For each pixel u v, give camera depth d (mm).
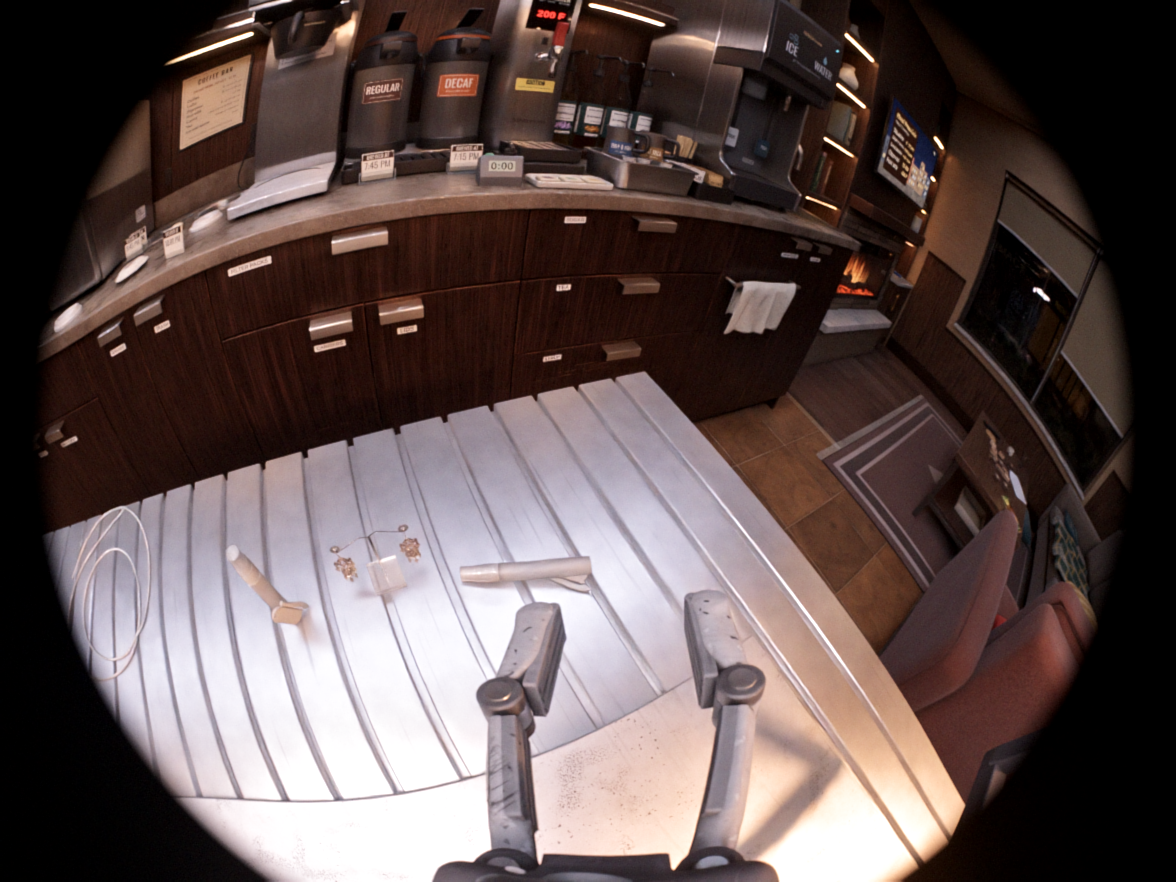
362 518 388
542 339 979
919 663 554
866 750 248
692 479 489
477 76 728
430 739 244
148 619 193
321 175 623
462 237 714
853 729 271
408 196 607
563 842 184
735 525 456
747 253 1076
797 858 152
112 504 504
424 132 806
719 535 437
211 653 217
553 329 973
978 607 522
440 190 646
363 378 812
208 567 278
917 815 151
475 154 751
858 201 1575
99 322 295
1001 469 1246
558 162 823
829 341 2225
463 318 840
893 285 2389
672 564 403
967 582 664
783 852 162
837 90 1220
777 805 207
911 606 1175
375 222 593
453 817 185
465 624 336
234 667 221
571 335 1011
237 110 544
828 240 1160
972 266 1906
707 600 112
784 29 585
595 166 856
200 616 237
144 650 164
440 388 935
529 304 894
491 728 76
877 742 252
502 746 70
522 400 536
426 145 825
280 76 463
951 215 1911
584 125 1019
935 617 705
